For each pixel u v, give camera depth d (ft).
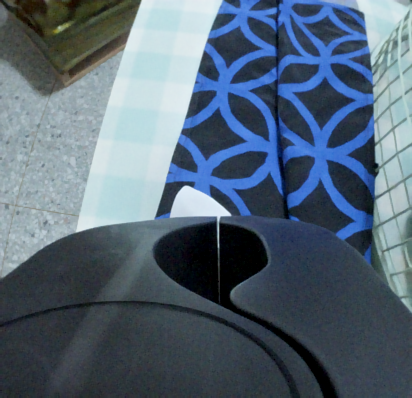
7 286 0.164
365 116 0.769
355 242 0.740
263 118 0.837
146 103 0.861
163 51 0.915
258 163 0.797
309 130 0.808
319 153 0.788
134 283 0.172
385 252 0.734
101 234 0.256
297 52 0.899
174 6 0.975
